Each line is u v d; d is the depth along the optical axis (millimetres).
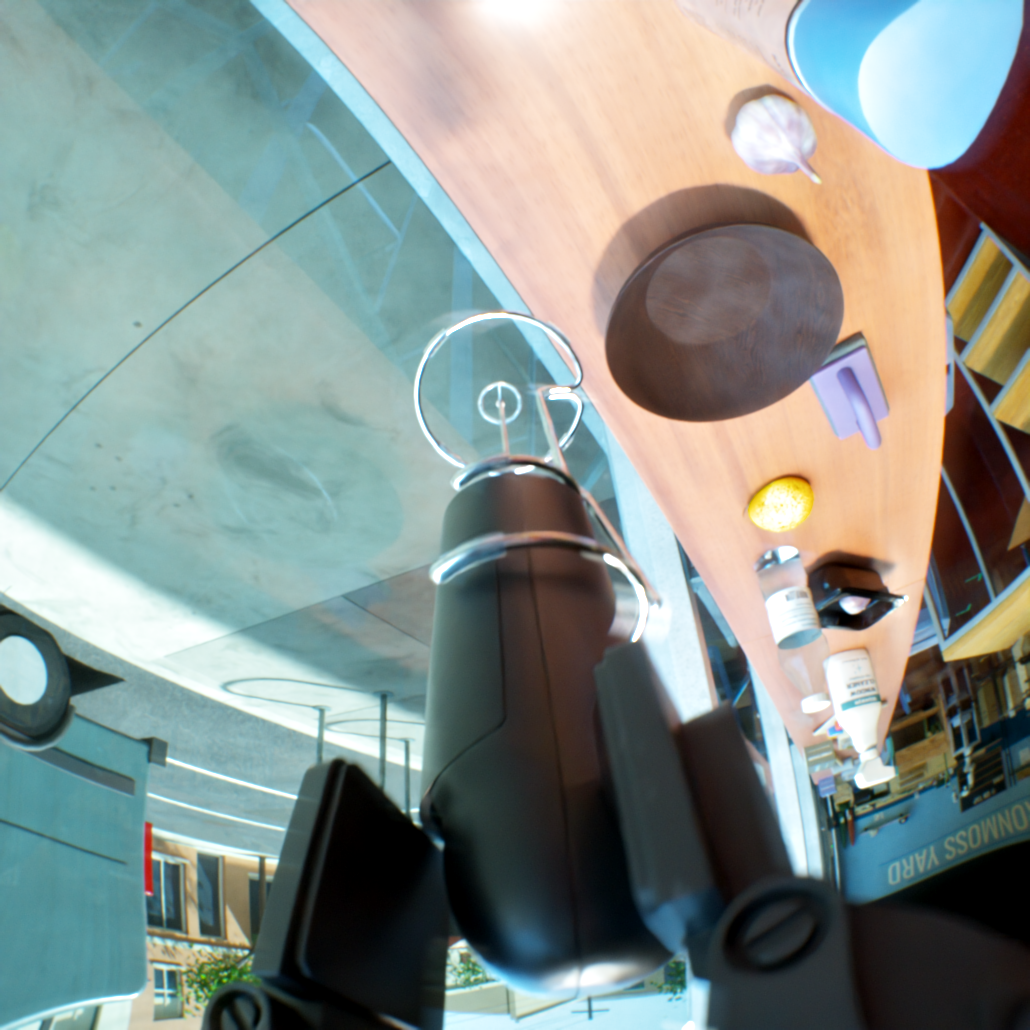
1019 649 4658
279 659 3576
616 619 126
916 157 152
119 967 2507
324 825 75
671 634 842
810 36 146
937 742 5857
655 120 333
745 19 185
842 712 1038
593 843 73
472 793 85
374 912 72
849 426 545
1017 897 5908
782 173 331
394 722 4625
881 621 1001
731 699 4617
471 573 136
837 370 486
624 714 67
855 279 429
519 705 96
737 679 4187
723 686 4278
